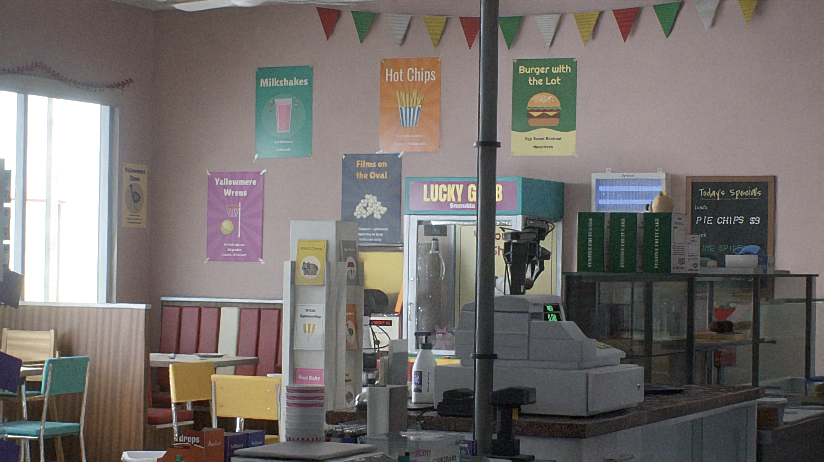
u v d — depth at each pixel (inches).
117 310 426.44
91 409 428.74
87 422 429.11
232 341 497.23
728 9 449.16
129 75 503.16
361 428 166.54
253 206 499.91
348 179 488.76
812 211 440.16
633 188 455.43
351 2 489.55
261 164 499.35
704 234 450.13
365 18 486.30
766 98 445.05
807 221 440.59
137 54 506.53
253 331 495.13
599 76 461.87
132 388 424.45
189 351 502.03
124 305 425.53
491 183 180.24
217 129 504.95
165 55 511.93
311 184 493.24
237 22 503.10
